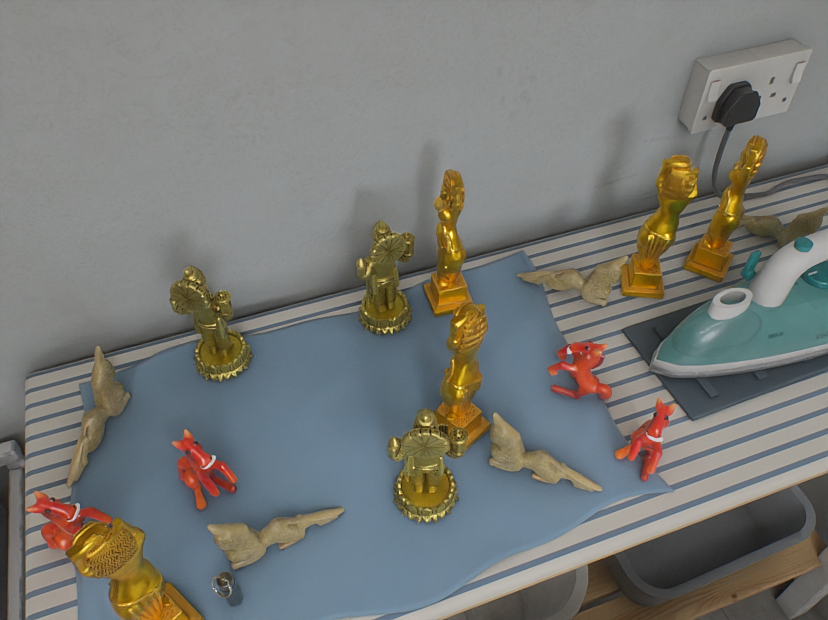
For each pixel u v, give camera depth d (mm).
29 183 694
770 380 810
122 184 729
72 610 651
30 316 805
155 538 695
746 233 981
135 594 559
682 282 920
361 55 720
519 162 897
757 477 736
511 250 961
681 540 1378
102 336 862
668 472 740
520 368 829
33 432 776
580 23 783
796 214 1006
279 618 644
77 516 655
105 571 514
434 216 912
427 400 800
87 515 655
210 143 731
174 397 805
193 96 689
